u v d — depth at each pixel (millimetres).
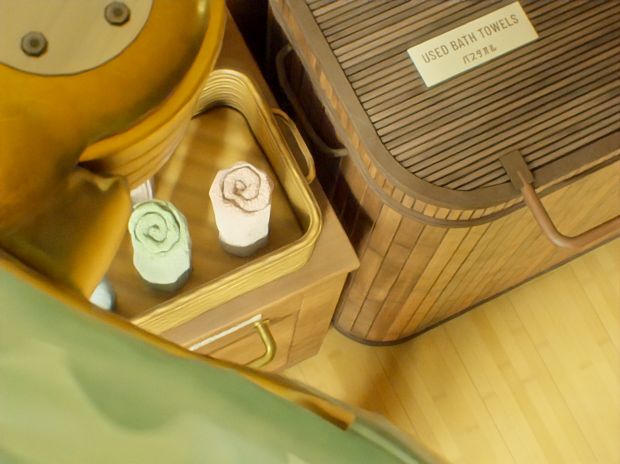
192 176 1086
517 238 1240
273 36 1162
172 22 284
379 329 1501
